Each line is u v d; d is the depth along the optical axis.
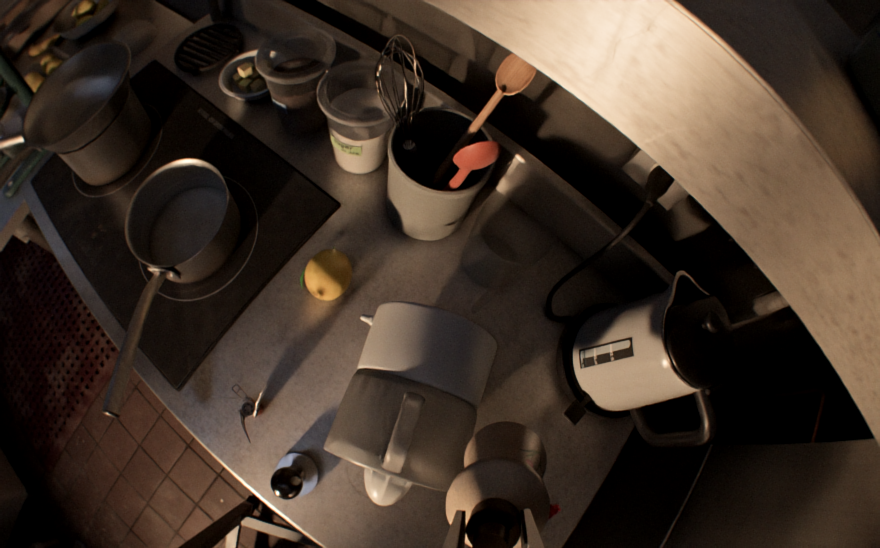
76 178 0.495
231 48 0.608
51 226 0.467
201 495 1.149
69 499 0.982
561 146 0.558
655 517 0.527
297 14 0.557
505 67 0.438
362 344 0.536
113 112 0.411
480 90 0.564
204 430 0.459
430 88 0.555
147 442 1.149
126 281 0.480
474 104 0.596
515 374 0.567
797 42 0.069
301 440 0.485
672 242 0.555
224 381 0.483
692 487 0.503
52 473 0.988
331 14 0.591
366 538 0.466
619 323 0.474
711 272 0.541
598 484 0.545
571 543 0.662
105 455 1.087
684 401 0.888
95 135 0.405
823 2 0.137
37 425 1.009
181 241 0.509
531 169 0.554
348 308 0.545
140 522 1.052
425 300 0.570
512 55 0.425
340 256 0.507
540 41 0.077
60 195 0.480
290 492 0.387
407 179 0.447
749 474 0.415
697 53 0.057
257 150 0.577
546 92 0.494
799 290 0.077
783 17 0.073
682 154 0.077
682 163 0.079
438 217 0.515
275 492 0.385
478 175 0.531
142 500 1.081
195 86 0.591
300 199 0.569
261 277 0.527
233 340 0.500
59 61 0.592
